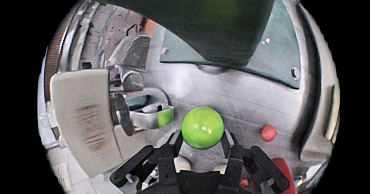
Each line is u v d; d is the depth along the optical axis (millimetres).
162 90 174
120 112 147
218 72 119
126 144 316
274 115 87
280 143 81
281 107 80
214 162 145
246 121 110
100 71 169
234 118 119
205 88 133
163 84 171
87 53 844
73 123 98
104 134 213
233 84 112
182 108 158
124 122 144
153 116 88
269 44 63
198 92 139
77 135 108
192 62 123
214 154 142
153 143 226
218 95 125
